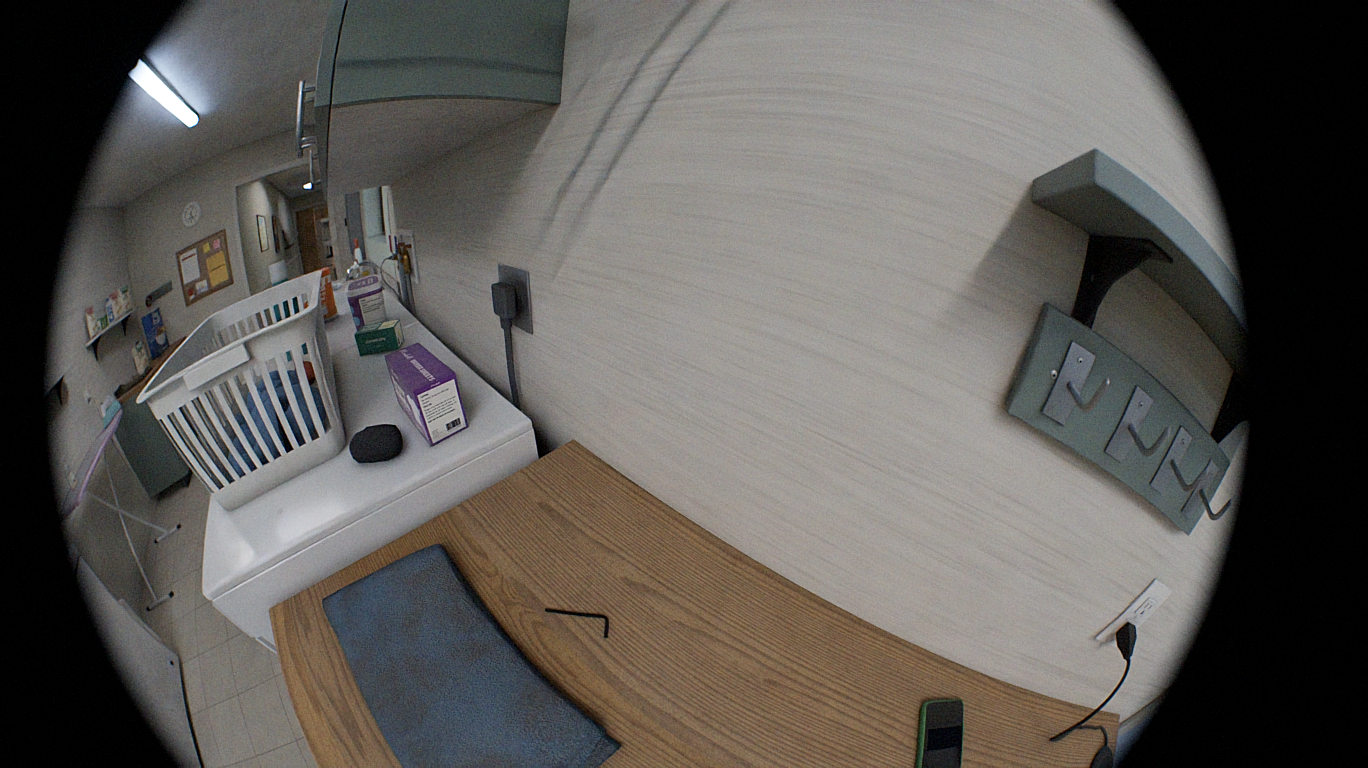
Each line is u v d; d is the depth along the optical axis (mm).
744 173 271
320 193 5329
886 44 137
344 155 382
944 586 252
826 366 290
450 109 318
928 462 245
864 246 230
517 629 329
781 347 315
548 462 584
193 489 935
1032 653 155
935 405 229
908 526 273
